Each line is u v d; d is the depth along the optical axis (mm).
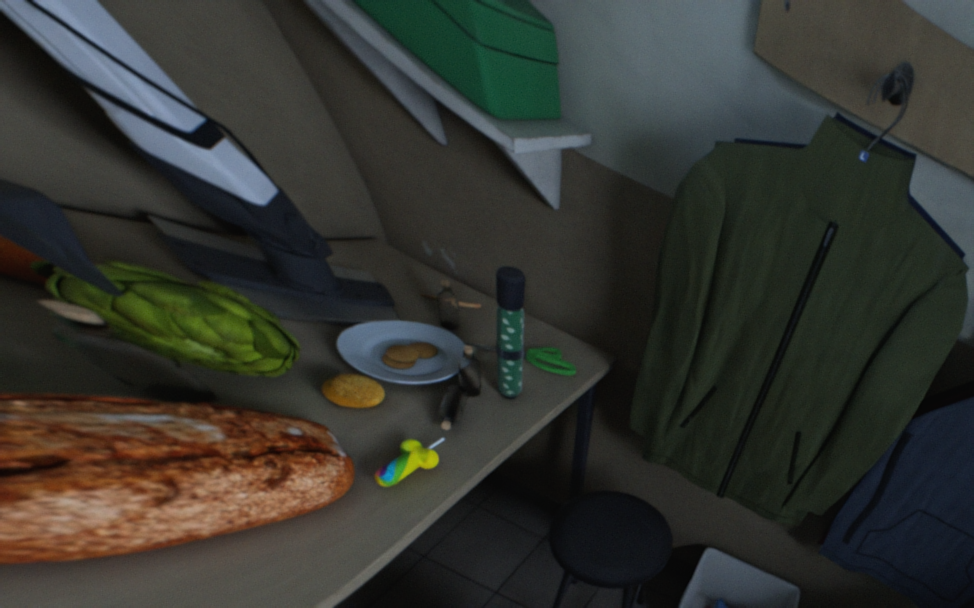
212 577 643
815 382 979
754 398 1046
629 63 879
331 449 727
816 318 901
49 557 624
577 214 1065
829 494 1145
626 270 1118
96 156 974
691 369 1033
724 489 1234
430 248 1223
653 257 1081
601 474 1567
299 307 962
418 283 1151
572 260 1137
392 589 1403
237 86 1039
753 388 1032
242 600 633
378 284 1068
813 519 1432
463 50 771
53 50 814
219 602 628
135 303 760
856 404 977
